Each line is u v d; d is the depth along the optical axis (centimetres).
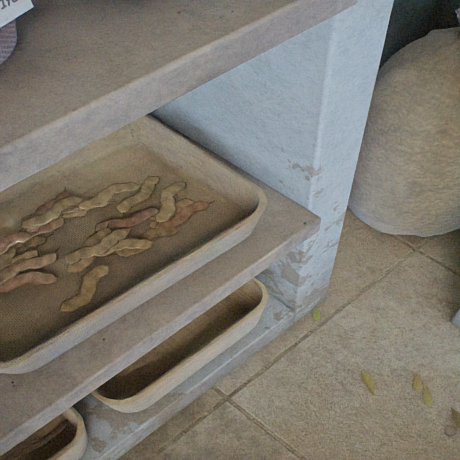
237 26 44.0
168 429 102.3
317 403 105.1
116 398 98.7
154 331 70.2
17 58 41.8
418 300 117.2
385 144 104.9
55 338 63.3
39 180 81.7
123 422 97.1
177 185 79.8
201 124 83.9
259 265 76.8
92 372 67.2
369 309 116.0
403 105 99.7
